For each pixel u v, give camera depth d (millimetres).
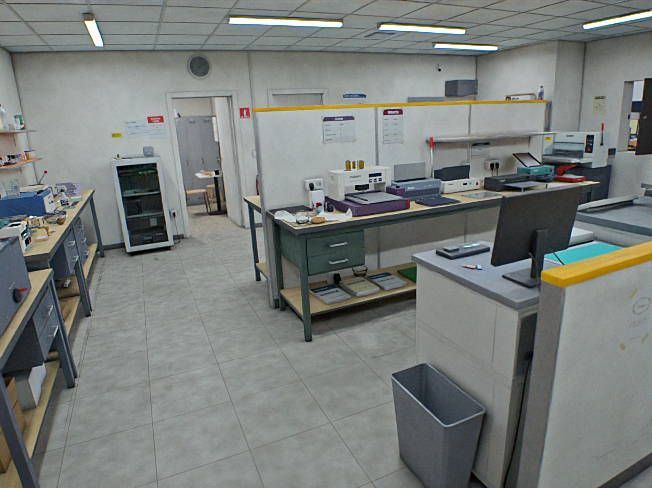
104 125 5462
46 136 5217
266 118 3295
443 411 1871
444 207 3317
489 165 4289
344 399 2456
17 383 2100
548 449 1414
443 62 7364
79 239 3822
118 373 2819
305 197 3589
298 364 2840
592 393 1447
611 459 1643
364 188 3402
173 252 5554
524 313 1454
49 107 5156
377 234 3976
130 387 2658
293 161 3470
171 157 5904
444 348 1869
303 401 2456
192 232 6564
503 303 1485
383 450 2054
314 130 3481
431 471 1731
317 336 3200
